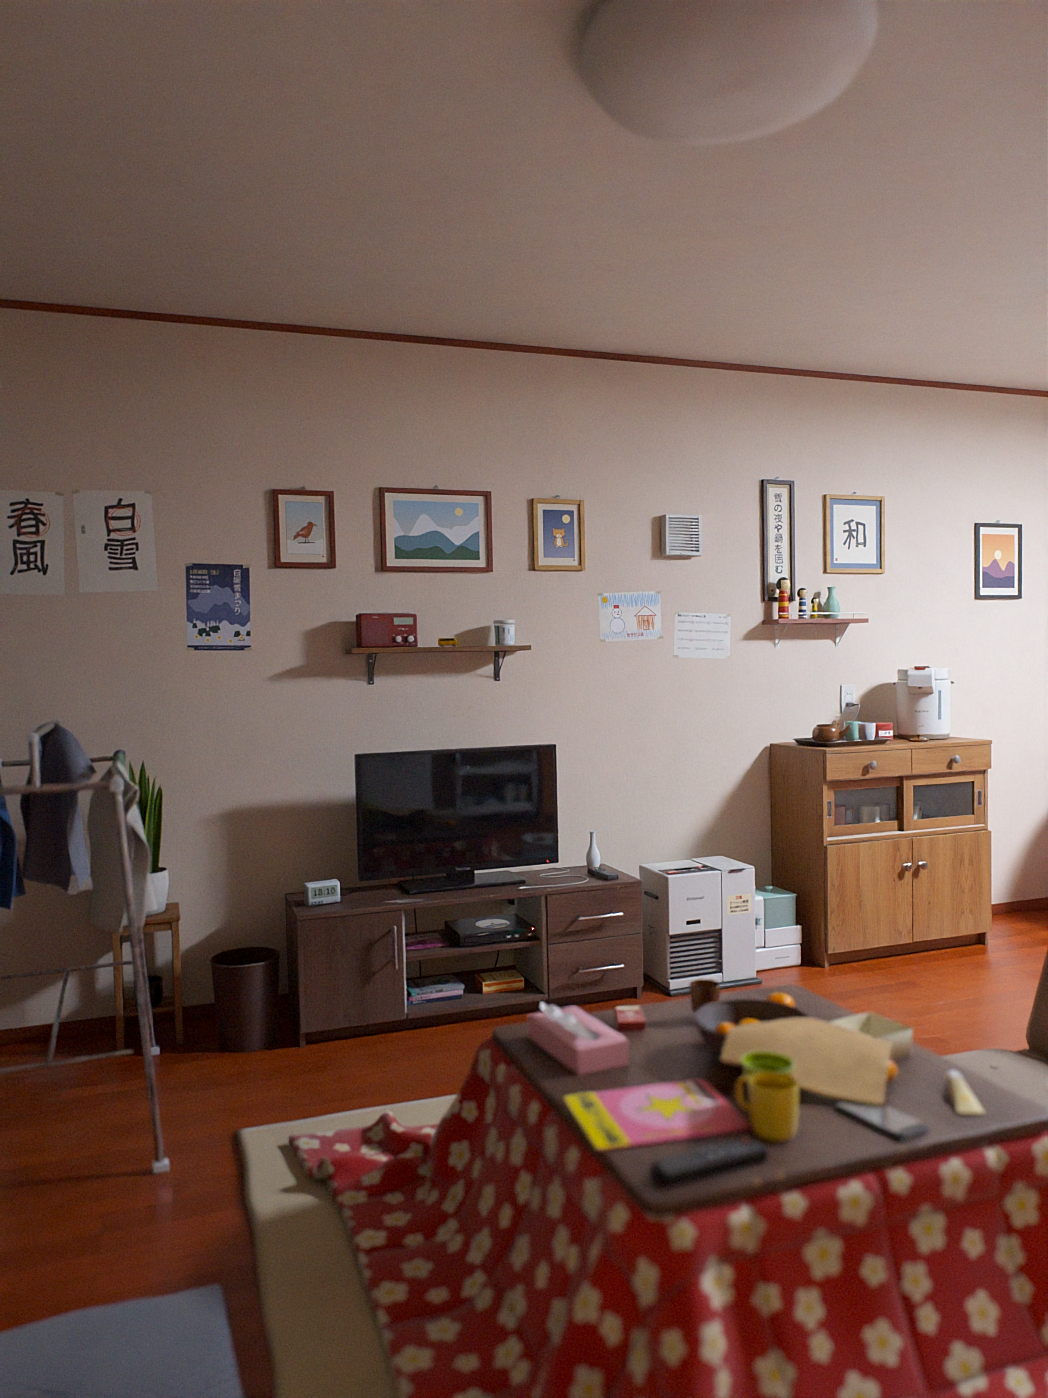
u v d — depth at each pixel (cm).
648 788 402.6
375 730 365.4
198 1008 347.5
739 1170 159.8
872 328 368.5
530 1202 186.5
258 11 183.5
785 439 418.1
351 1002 322.4
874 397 431.9
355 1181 228.9
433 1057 309.0
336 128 223.8
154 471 337.6
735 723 414.8
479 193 256.1
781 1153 165.0
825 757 383.6
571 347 382.5
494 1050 219.9
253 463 348.1
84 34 188.9
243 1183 235.6
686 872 365.1
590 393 388.6
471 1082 223.0
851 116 223.8
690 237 285.7
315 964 318.2
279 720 354.0
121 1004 317.7
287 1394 164.9
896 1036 202.0
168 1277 199.6
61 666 330.2
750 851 419.3
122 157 234.2
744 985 369.5
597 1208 162.6
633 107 198.6
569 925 346.6
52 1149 254.7
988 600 456.1
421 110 217.4
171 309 332.8
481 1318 178.5
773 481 414.9
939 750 400.6
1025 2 186.0
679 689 405.7
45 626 328.2
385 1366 171.6
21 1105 281.2
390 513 363.7
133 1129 264.8
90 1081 296.8
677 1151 166.5
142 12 183.0
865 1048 193.7
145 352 335.4
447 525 370.9
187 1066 306.4
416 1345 173.7
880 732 414.8
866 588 434.0
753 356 399.2
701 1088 189.6
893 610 439.0
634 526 396.7
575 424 387.0
